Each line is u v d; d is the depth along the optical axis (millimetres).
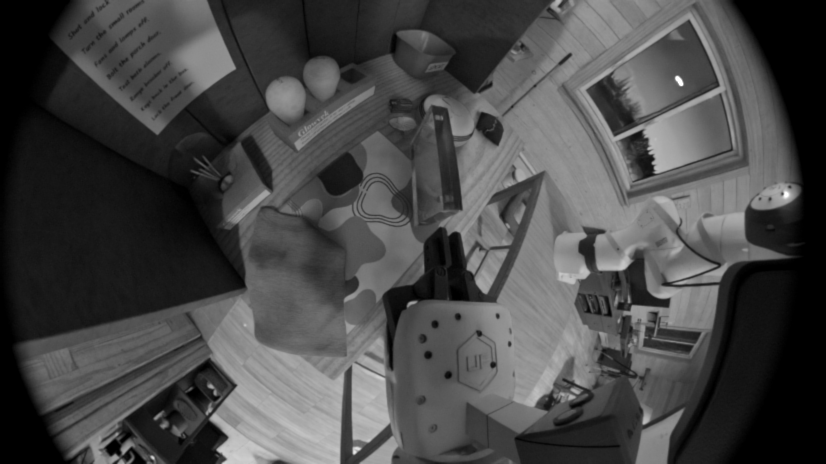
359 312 240
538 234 442
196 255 138
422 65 290
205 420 316
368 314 243
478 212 317
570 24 348
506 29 188
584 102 704
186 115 110
